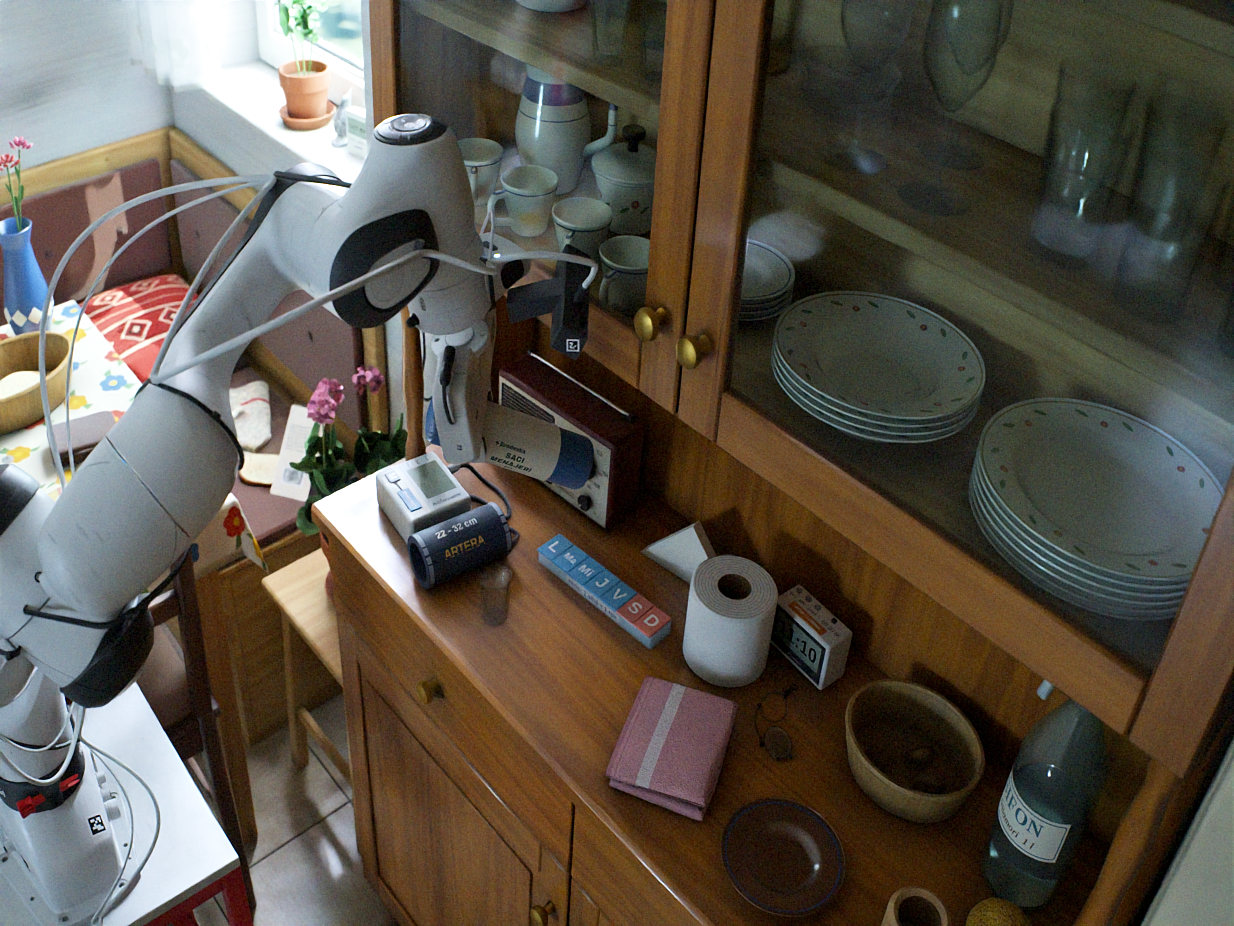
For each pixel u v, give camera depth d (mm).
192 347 975
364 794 1893
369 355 2210
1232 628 733
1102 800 1197
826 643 1349
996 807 1251
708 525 1592
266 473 2312
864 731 1326
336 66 2349
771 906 1126
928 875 1179
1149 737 812
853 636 1432
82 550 879
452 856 1674
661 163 1038
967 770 1262
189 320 999
